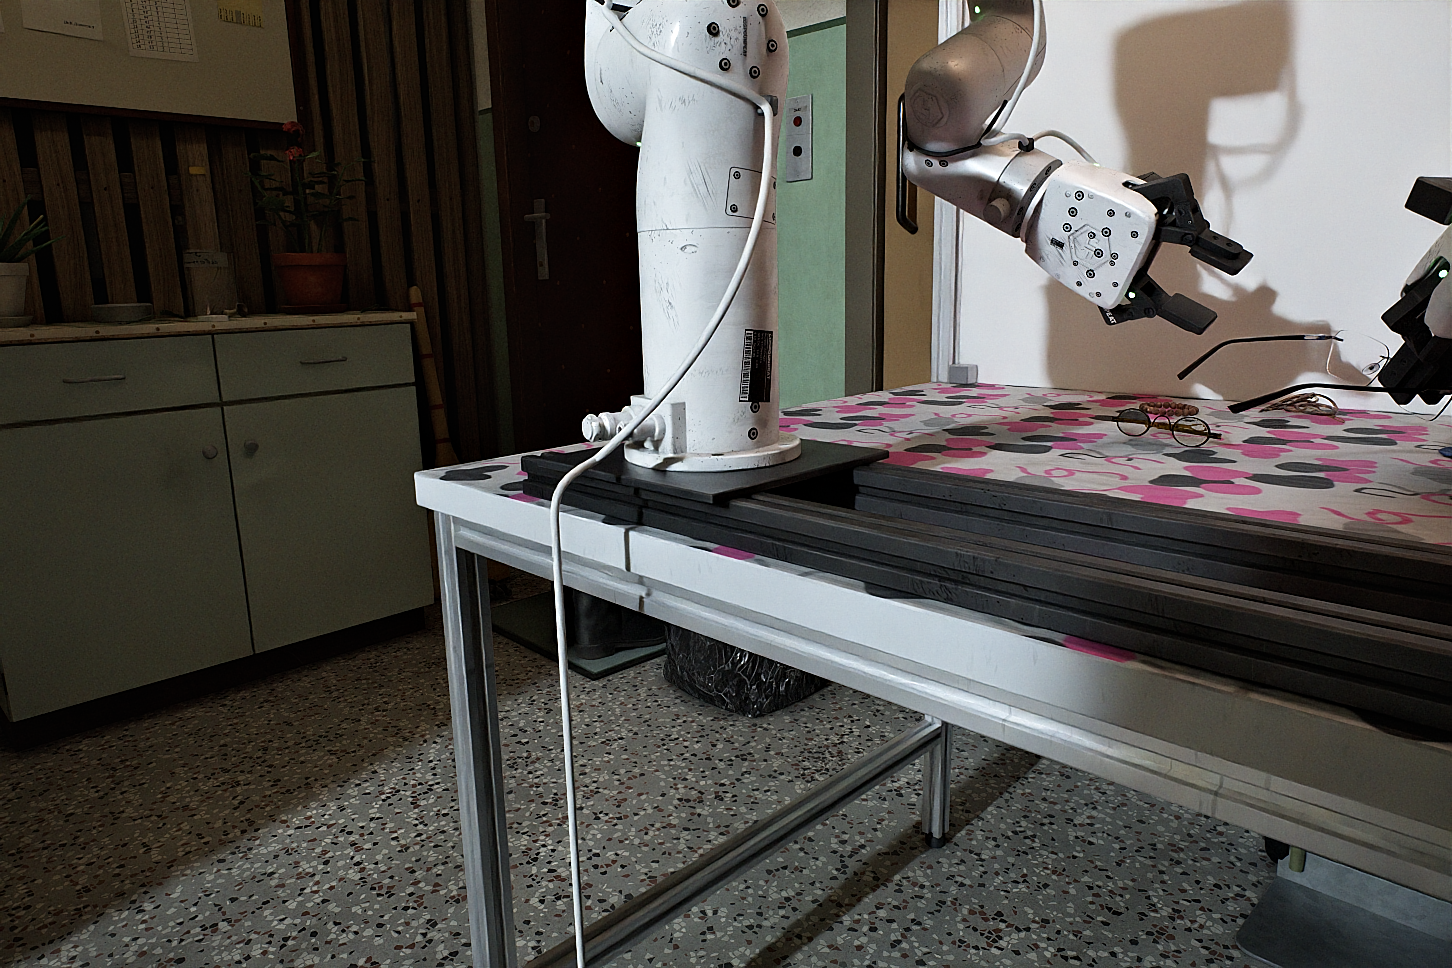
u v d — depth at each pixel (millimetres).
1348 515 610
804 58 1961
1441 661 324
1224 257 748
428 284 2783
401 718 1990
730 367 617
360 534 2276
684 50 567
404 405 2314
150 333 1897
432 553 2714
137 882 1462
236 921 1367
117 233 2213
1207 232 757
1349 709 347
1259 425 952
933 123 811
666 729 1914
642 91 608
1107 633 408
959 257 1339
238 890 1437
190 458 1987
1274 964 1229
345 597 2269
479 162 2864
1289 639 357
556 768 1772
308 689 2144
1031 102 1238
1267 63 1044
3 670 1803
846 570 506
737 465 615
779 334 2129
